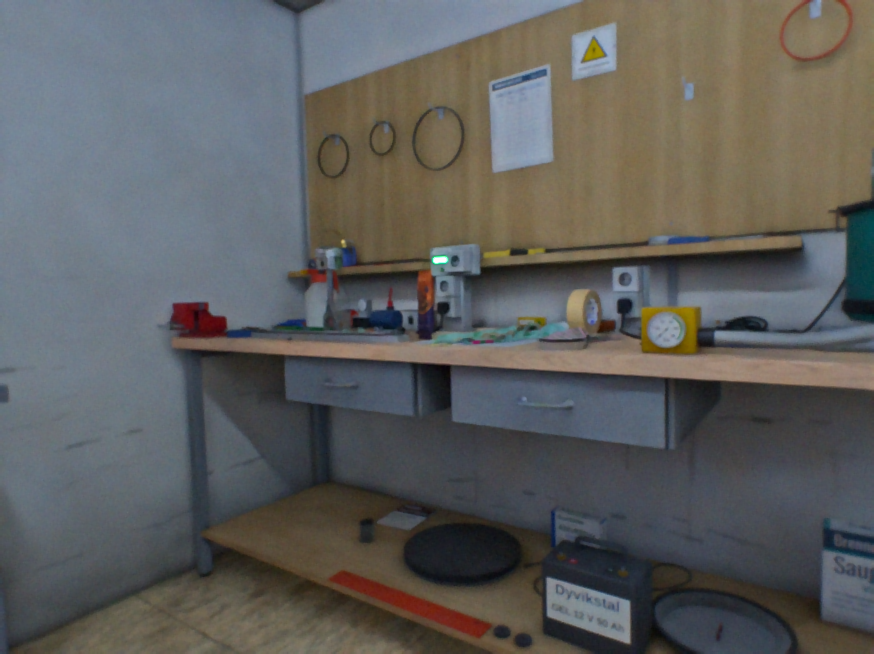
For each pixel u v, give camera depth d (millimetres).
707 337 1052
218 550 2234
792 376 923
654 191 1676
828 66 1415
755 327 1442
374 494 2376
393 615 1785
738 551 1624
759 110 1507
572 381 1178
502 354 1237
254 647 1640
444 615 1460
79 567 1817
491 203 1999
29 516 1701
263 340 1726
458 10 2046
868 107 1374
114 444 1902
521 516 2032
